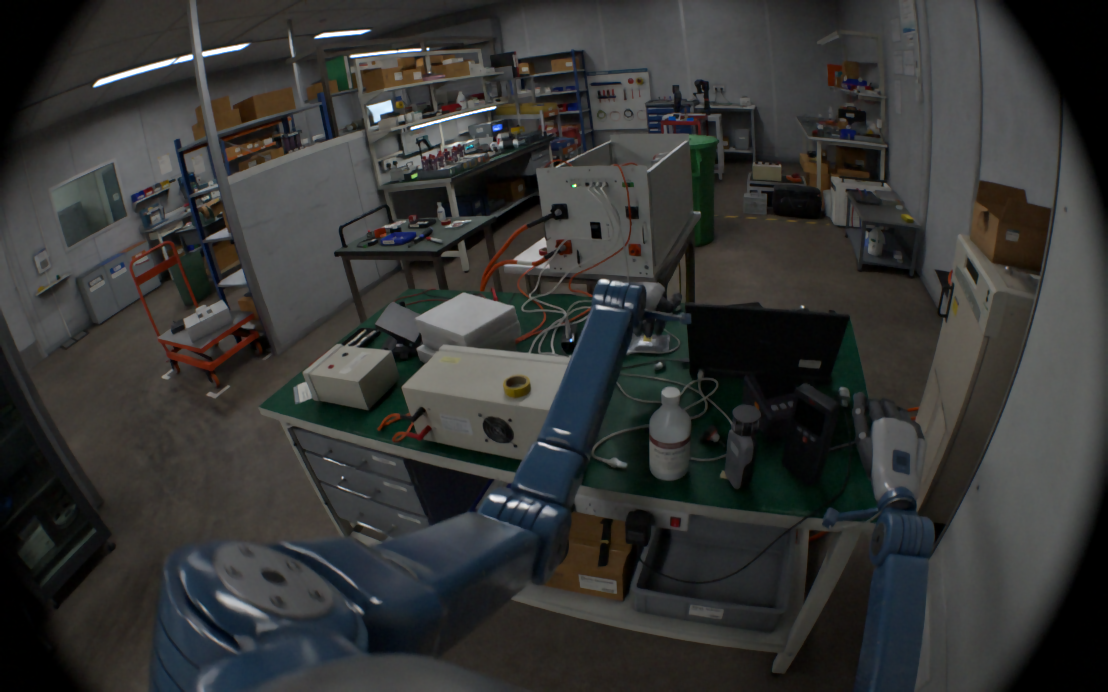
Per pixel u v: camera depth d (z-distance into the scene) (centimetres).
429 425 104.4
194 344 286.2
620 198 156.9
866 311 277.0
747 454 79.5
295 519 191.1
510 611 147.6
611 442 101.4
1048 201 117.9
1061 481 40.2
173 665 15.9
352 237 384.1
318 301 360.0
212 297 483.9
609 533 130.7
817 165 430.4
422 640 28.9
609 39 697.3
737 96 668.7
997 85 143.9
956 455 117.9
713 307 97.2
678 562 132.3
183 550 21.0
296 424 124.3
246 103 299.2
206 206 472.7
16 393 124.6
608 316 83.3
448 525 49.0
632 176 151.4
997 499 59.6
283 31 538.9
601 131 787.9
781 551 127.2
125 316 506.1
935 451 128.7
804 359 102.0
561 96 780.6
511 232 493.2
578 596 128.0
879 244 323.1
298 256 336.4
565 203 165.8
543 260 177.2
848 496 77.4
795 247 379.3
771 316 94.1
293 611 19.8
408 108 434.9
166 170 596.9
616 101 745.9
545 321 151.0
